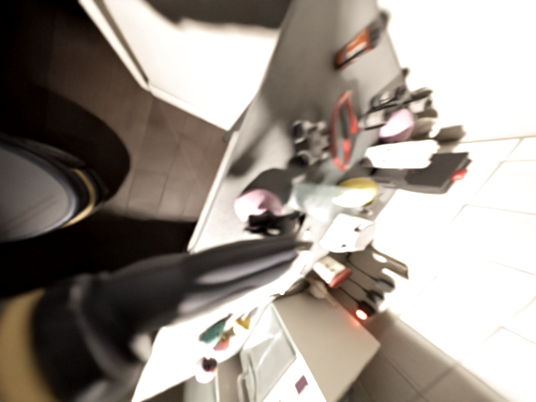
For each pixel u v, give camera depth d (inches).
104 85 22.24
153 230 34.89
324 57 6.67
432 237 14.35
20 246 25.50
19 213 17.88
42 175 17.44
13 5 16.76
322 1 5.69
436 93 10.80
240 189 7.60
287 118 7.12
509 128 11.97
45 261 27.97
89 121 23.07
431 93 10.91
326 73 7.06
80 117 22.48
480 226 12.25
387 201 18.15
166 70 17.58
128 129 25.51
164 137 28.30
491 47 7.52
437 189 11.31
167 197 33.20
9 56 17.91
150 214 33.07
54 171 17.82
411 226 15.89
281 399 10.93
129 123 25.25
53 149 21.77
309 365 10.24
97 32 20.02
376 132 10.97
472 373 10.70
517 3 6.01
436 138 15.80
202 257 2.46
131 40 14.31
